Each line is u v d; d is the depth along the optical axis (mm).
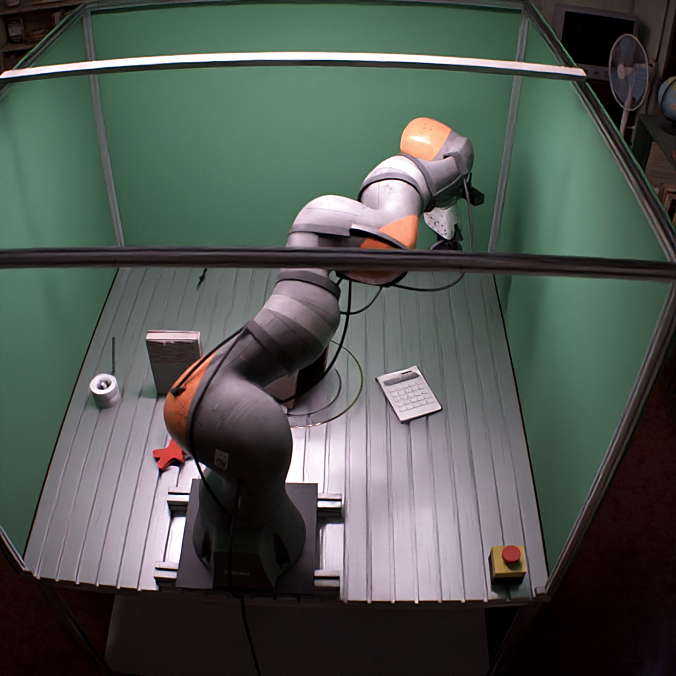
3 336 1448
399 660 2059
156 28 1791
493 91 1935
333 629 2131
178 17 1773
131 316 2133
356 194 2169
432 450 1795
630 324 1146
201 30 1803
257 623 2133
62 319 1806
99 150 2017
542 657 2288
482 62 1341
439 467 1758
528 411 1823
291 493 1634
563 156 1524
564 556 1382
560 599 2455
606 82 3990
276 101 1958
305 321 1303
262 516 1377
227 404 1230
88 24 1747
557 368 1574
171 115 1976
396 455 1781
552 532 1547
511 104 1940
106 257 888
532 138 1794
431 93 1943
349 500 1681
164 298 2177
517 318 1972
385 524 1636
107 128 1994
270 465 1249
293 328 1296
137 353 2004
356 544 1595
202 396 1238
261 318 1315
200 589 1448
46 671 2149
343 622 2150
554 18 3782
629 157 1122
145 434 1797
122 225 2230
